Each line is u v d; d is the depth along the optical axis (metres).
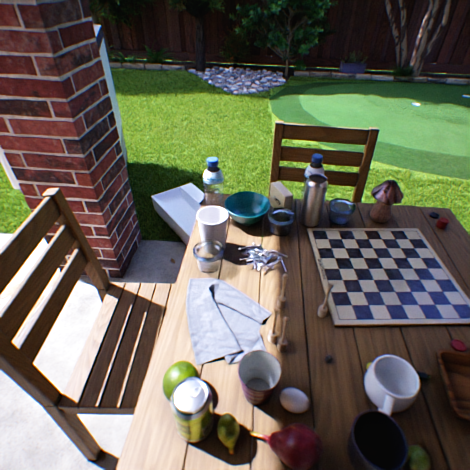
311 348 0.719
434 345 0.734
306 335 0.748
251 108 4.161
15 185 1.915
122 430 1.251
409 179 2.857
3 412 1.289
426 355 0.714
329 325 0.768
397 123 3.626
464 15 5.497
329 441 0.577
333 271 0.896
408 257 0.949
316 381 0.662
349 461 0.555
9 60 1.155
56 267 0.953
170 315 0.777
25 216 2.261
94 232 1.649
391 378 0.651
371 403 0.631
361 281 0.870
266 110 4.167
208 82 5.084
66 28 1.197
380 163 3.084
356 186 1.562
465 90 4.633
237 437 0.561
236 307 0.789
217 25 5.852
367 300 0.819
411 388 0.612
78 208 1.554
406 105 4.021
